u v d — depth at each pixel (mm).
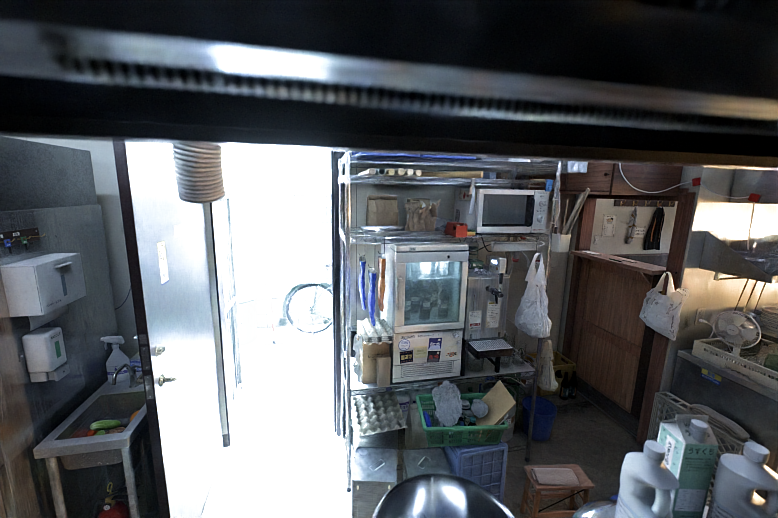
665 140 916
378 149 716
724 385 2064
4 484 1285
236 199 4134
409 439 2198
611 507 965
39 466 1428
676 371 2339
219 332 2285
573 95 341
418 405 1953
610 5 255
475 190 1994
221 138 649
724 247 2092
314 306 4219
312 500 2038
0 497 1273
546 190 1994
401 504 749
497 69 279
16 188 1351
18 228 1352
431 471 1843
